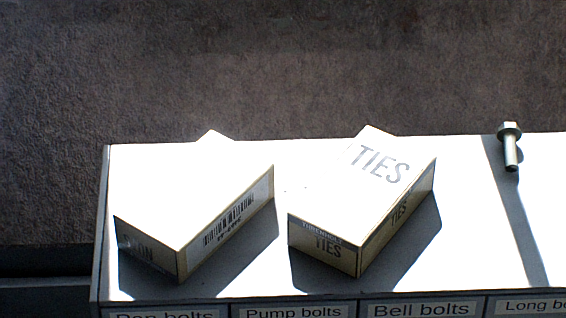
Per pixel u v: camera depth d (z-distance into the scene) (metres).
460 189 0.952
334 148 0.984
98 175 1.100
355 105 1.113
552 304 0.895
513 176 0.962
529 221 0.928
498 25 1.123
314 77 1.114
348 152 0.928
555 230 0.921
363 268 0.887
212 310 0.883
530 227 0.924
